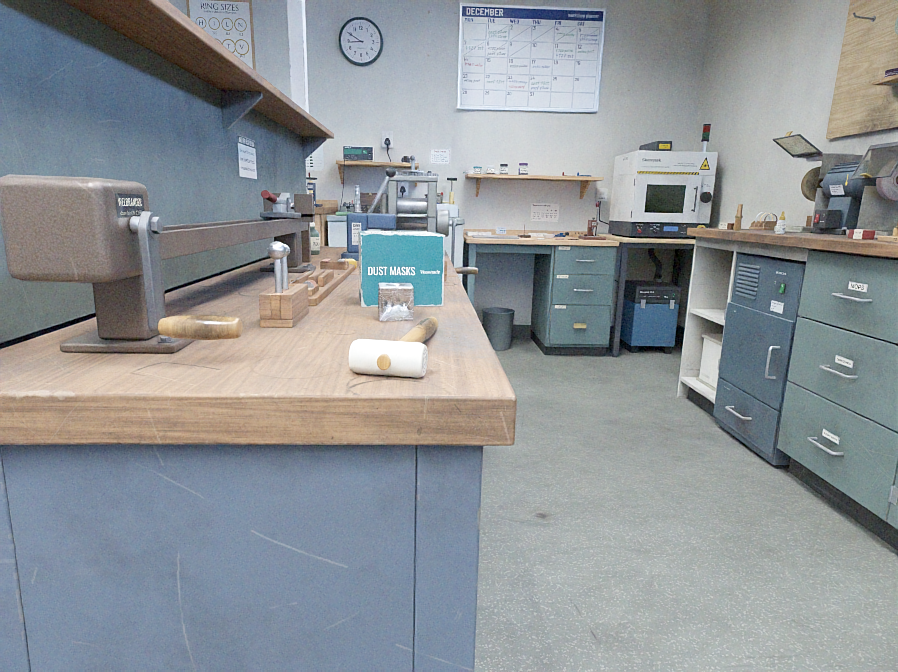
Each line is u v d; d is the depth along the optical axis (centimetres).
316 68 410.5
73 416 57.0
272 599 64.6
